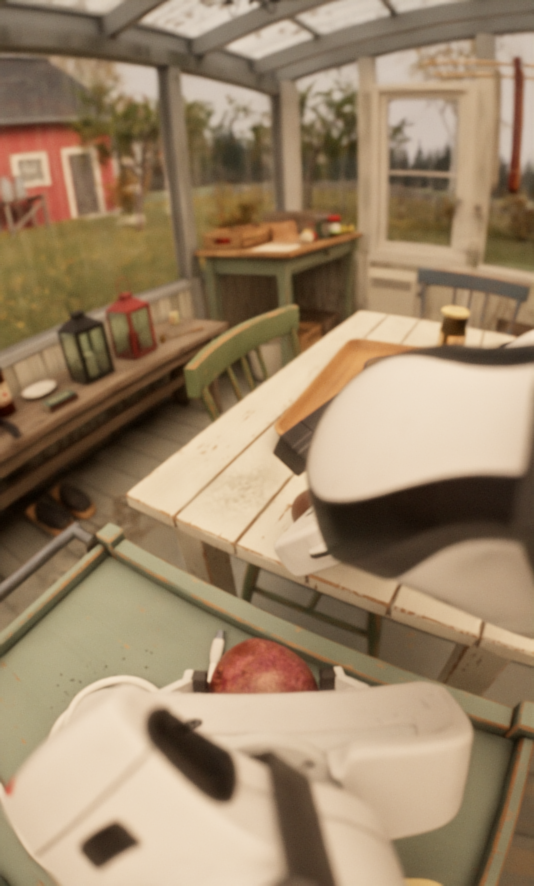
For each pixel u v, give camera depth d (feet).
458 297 8.156
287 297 6.492
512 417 0.323
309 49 5.936
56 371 5.167
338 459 0.478
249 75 6.435
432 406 0.402
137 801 0.252
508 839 0.652
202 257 20.105
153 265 18.751
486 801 0.781
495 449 0.325
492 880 0.577
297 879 0.194
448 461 0.362
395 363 0.498
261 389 2.469
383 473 0.419
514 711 0.938
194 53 5.249
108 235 25.623
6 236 27.628
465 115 6.094
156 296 6.392
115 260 19.570
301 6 4.169
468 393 0.377
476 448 0.342
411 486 0.388
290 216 7.655
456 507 0.343
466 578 0.449
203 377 2.321
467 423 0.360
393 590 1.254
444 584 0.468
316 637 1.208
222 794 0.268
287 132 7.901
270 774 0.309
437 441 0.379
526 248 25.173
